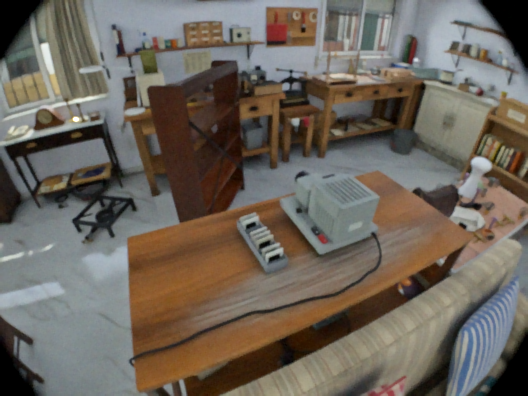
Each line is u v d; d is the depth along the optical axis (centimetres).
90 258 195.4
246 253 71.5
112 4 204.6
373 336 65.0
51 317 152.9
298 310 57.7
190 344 51.5
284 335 53.9
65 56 207.4
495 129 213.3
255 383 57.9
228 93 213.8
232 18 252.5
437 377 98.8
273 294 61.1
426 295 75.3
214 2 237.6
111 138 270.4
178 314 57.0
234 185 255.8
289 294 61.0
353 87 278.8
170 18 230.9
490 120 207.0
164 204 251.5
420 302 73.0
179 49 230.9
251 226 76.8
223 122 230.7
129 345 142.2
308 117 281.3
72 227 224.7
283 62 300.6
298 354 88.2
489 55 260.2
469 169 238.3
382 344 63.5
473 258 95.2
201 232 78.4
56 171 263.1
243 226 75.1
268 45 280.9
